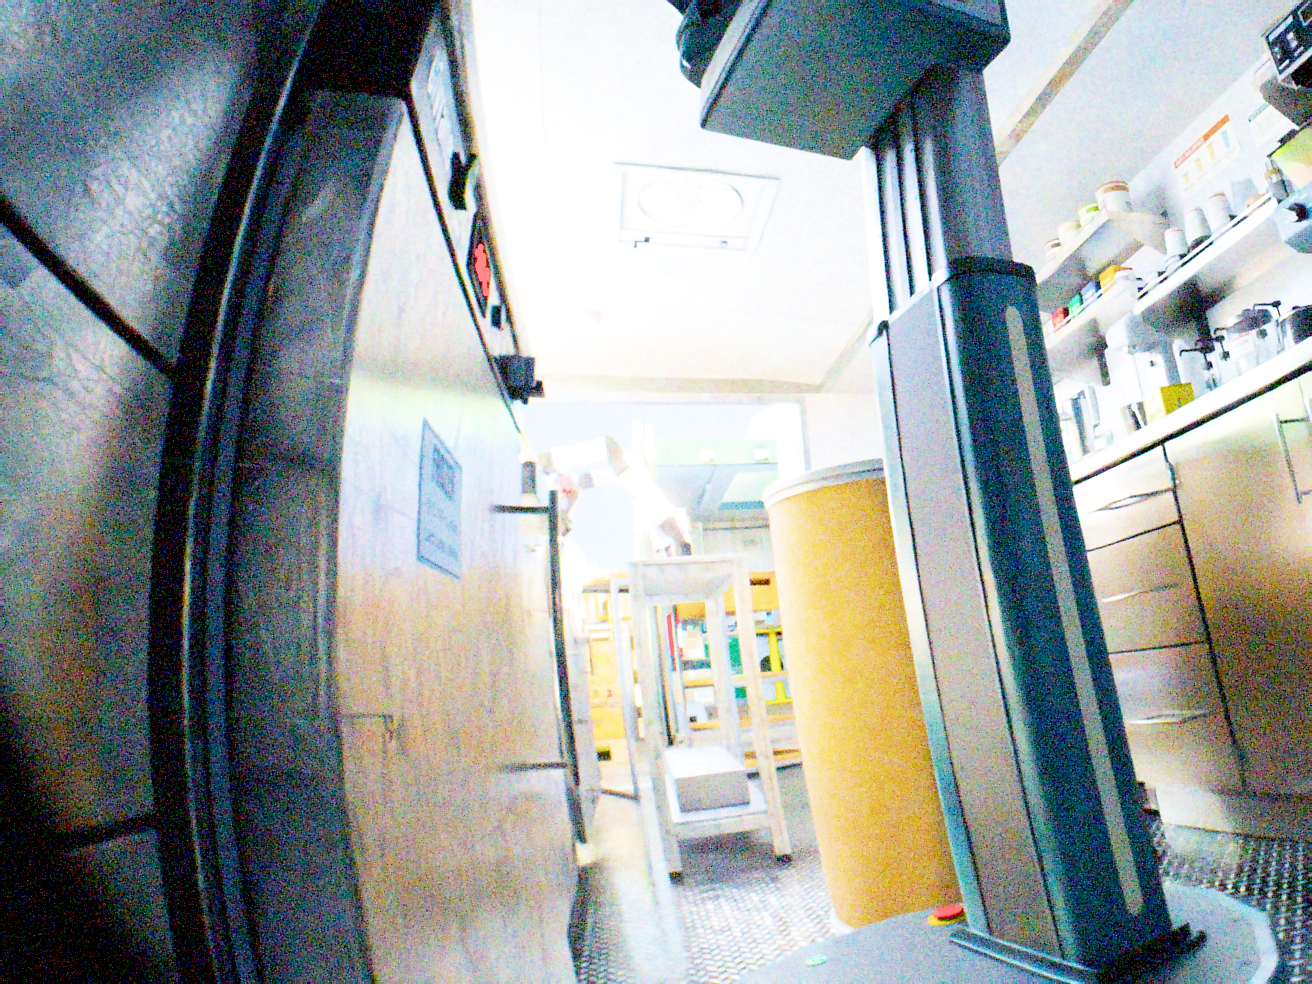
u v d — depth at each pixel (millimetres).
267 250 213
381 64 261
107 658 90
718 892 1383
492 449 509
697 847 1786
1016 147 2536
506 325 584
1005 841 590
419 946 169
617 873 1492
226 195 200
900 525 773
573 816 1517
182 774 117
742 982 521
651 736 1632
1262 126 2358
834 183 2630
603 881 1415
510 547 564
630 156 2226
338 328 215
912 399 783
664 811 1551
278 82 228
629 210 2502
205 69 155
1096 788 578
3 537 63
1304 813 1304
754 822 1655
